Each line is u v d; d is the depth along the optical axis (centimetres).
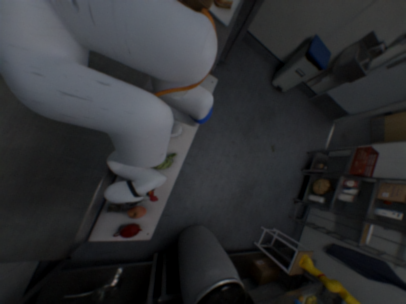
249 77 181.3
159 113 14.3
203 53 13.3
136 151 18.3
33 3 9.1
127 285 123.9
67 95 10.8
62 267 116.7
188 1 54.8
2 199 37.3
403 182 172.5
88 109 11.8
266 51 177.4
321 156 247.4
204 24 12.4
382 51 148.5
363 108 231.3
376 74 168.2
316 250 226.3
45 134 39.6
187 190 159.6
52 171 41.0
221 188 180.5
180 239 144.1
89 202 45.8
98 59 42.9
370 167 206.0
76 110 11.7
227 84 167.9
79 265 121.8
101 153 45.8
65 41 11.4
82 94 11.1
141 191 32.2
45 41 10.2
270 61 190.1
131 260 140.6
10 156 37.1
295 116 231.8
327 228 224.5
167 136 18.5
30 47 9.6
